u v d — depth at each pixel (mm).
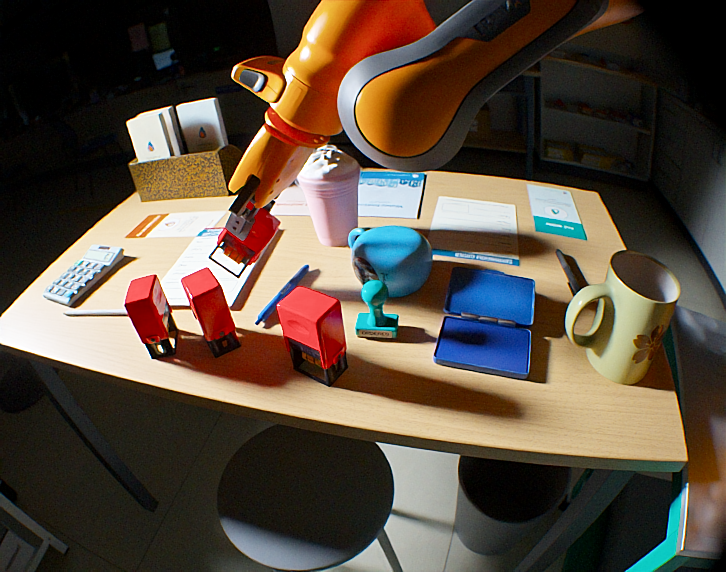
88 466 1348
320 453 762
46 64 7328
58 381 830
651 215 2003
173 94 3373
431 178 839
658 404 361
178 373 529
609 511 735
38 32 5804
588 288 376
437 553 981
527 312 485
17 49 6322
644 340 348
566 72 2143
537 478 935
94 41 6787
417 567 963
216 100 833
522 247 616
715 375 392
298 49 350
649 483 659
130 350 578
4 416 1592
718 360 407
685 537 265
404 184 824
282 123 419
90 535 1141
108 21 6554
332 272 634
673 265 1623
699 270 1557
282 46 2791
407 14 286
